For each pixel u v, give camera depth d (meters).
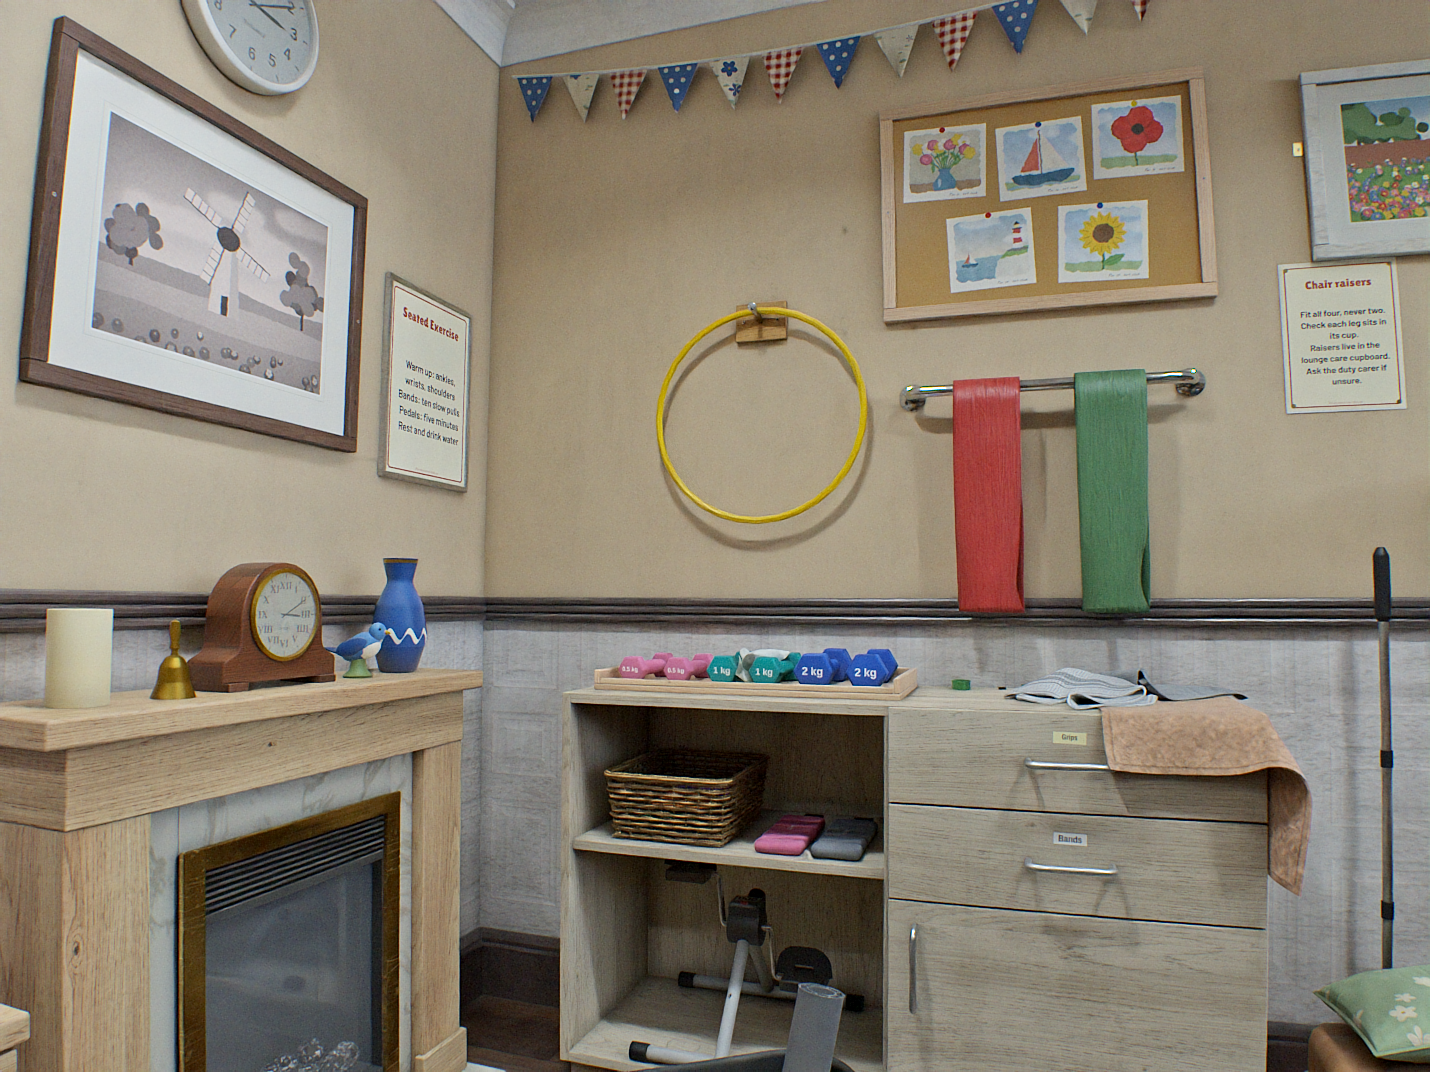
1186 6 1.855
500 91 2.390
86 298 1.284
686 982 1.981
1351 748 1.675
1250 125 1.802
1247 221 1.794
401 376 1.987
